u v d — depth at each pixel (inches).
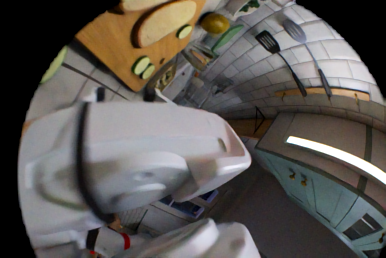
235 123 45.93
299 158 15.16
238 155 3.52
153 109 2.69
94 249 7.95
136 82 6.94
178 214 85.82
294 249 42.83
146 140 2.29
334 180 9.00
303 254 36.98
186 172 2.30
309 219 45.23
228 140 4.03
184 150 2.80
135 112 2.29
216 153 3.30
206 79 31.43
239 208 91.55
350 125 7.49
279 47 7.36
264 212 72.19
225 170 2.52
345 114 7.83
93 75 2.56
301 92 12.39
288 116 20.92
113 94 5.96
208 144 3.47
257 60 13.85
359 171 5.40
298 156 15.45
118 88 6.00
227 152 3.66
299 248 40.90
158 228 83.84
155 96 3.76
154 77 9.91
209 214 93.04
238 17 5.66
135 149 2.04
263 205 75.82
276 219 62.47
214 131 3.86
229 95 33.19
